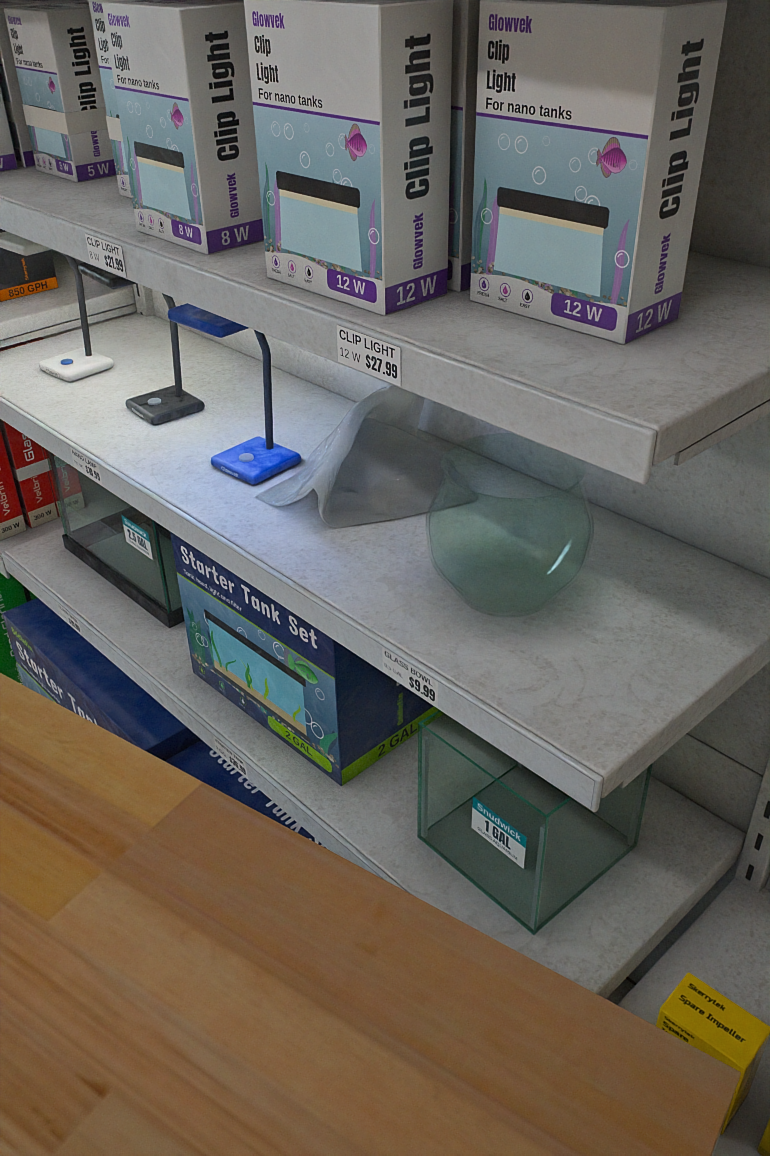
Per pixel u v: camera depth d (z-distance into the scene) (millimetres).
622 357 650
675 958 1020
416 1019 468
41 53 1064
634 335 673
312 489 1087
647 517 1007
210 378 1356
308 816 1119
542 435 621
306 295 770
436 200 716
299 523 1026
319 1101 437
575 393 603
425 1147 419
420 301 747
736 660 825
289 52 686
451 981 484
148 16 793
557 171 649
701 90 613
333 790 1144
